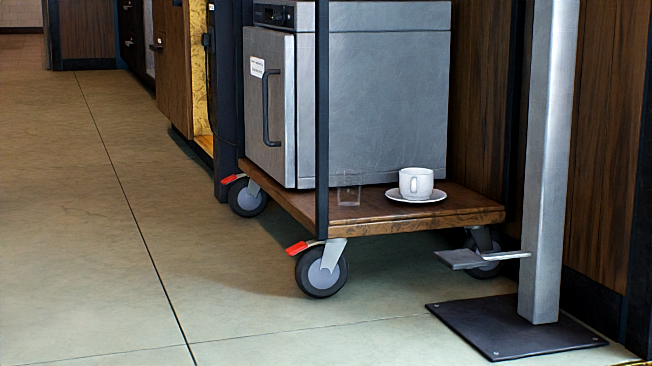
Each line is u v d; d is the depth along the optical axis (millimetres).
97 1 6970
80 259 2179
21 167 3280
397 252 2244
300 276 1873
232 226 2483
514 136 1927
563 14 1603
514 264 2028
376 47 2110
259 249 2266
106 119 4465
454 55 2255
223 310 1839
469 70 2184
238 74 2501
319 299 1905
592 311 1743
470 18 2157
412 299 1907
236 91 2512
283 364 1577
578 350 1642
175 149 3650
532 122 1689
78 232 2417
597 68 1676
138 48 5677
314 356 1612
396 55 2131
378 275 2065
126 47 6481
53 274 2065
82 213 2619
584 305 1769
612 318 1682
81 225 2488
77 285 1990
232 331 1727
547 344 1649
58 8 6889
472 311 1816
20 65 7473
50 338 1690
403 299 1907
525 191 1733
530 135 1700
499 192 2078
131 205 2717
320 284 1891
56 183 3016
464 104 2220
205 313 1822
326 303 1881
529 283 1743
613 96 1635
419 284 2003
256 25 2428
